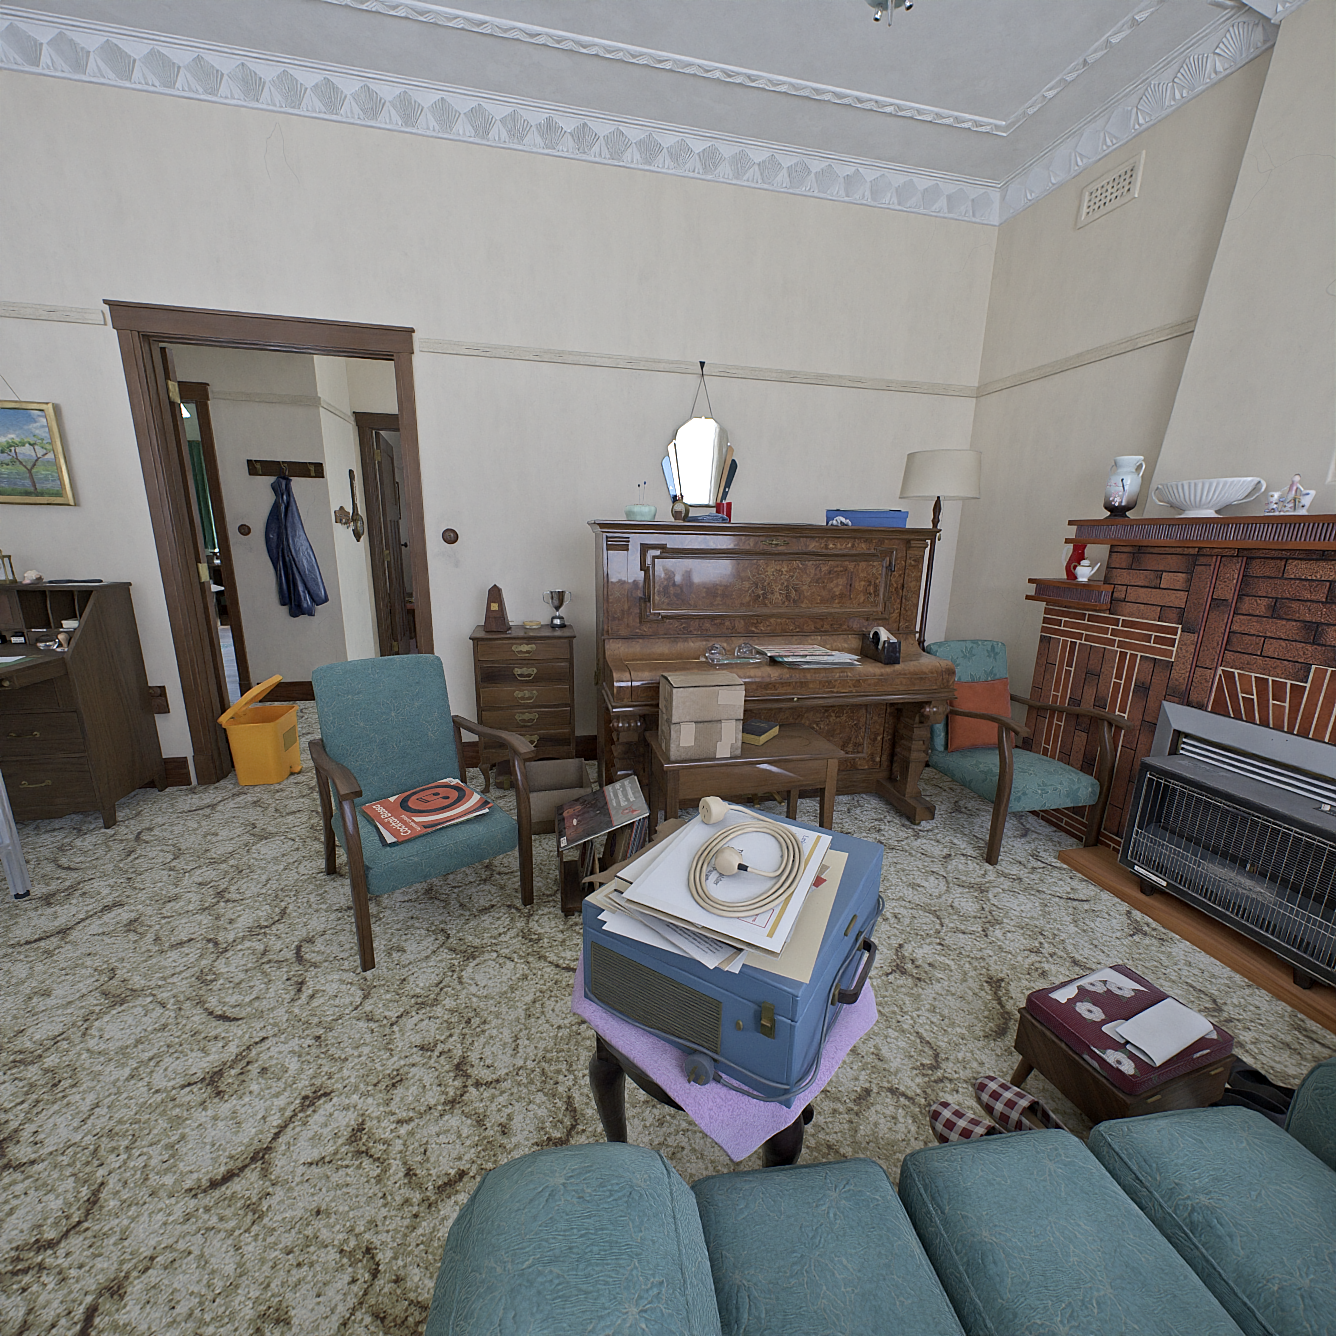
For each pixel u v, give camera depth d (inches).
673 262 115.54
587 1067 57.66
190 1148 49.40
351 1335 38.18
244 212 99.42
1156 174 95.59
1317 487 74.18
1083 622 101.01
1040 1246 29.75
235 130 96.72
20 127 91.12
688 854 37.87
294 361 157.01
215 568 318.35
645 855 38.56
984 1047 60.92
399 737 86.57
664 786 80.05
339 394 177.80
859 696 96.35
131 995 65.24
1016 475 125.32
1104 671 97.50
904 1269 28.89
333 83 95.55
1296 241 75.40
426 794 82.09
